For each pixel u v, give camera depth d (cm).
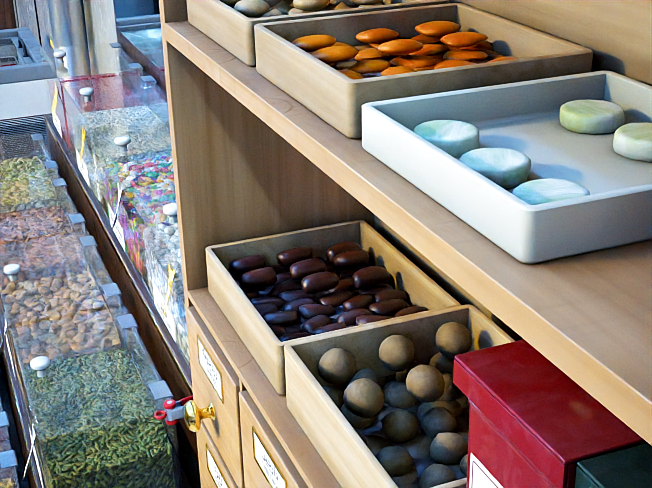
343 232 119.4
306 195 117.8
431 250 55.2
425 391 86.2
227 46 92.0
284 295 109.8
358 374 92.8
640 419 40.2
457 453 83.1
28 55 365.5
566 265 50.6
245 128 112.0
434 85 69.6
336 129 70.9
